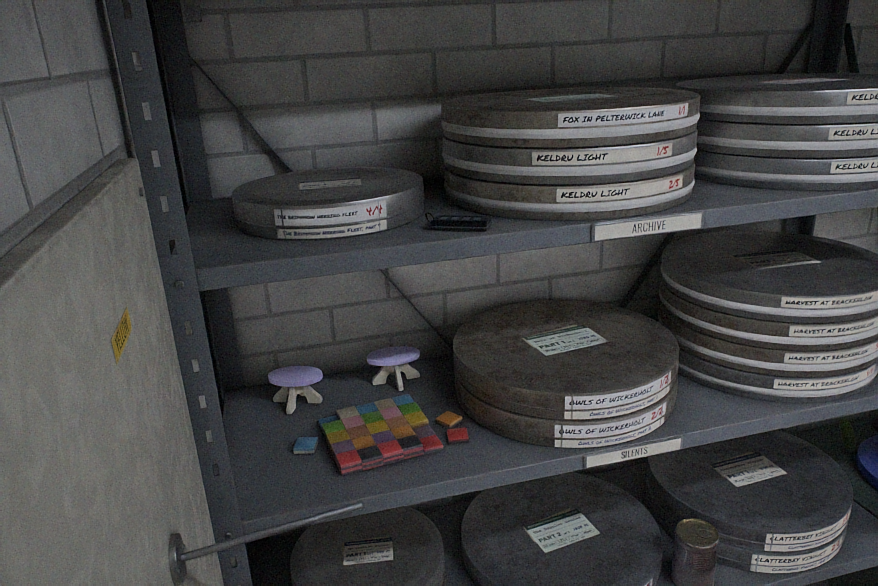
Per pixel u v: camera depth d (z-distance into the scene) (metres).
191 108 1.096
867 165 0.989
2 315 0.305
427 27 1.161
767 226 1.479
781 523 1.242
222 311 1.220
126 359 0.521
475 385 1.094
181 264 0.776
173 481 0.638
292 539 1.404
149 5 1.046
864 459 1.525
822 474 1.371
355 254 0.828
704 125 1.081
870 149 0.982
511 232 0.873
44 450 0.333
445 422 1.108
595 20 1.231
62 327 0.384
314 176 1.050
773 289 1.094
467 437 1.063
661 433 1.066
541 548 1.280
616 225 0.904
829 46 1.345
